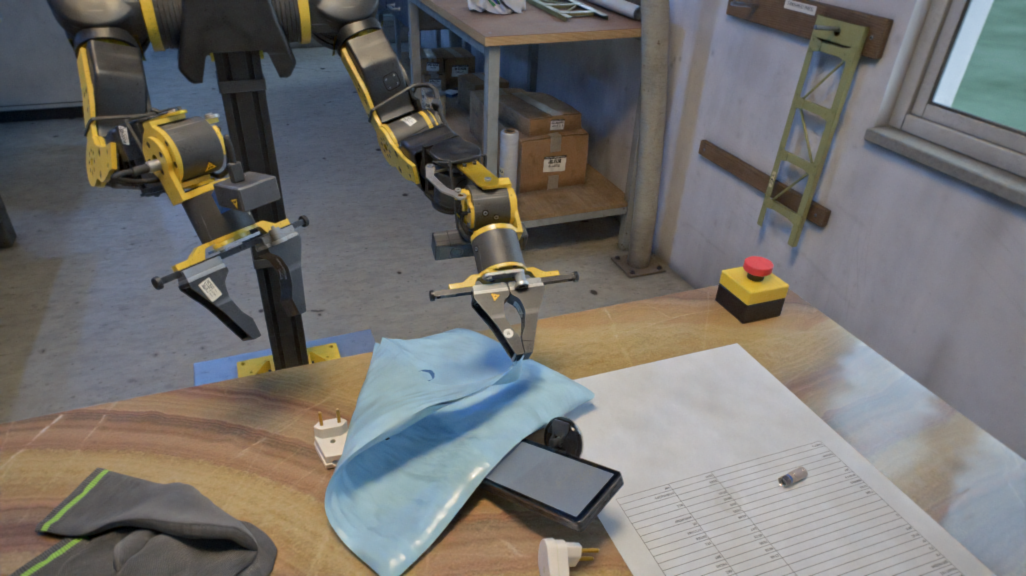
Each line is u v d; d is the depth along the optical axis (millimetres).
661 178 2672
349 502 695
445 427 792
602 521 691
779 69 1999
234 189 620
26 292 2463
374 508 696
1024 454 1514
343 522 667
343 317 2374
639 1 2445
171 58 5240
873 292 1815
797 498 723
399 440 778
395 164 961
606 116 3001
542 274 806
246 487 719
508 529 681
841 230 1880
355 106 4370
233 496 709
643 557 657
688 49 2383
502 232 793
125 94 847
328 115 4207
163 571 598
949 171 1538
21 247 2735
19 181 3266
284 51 943
